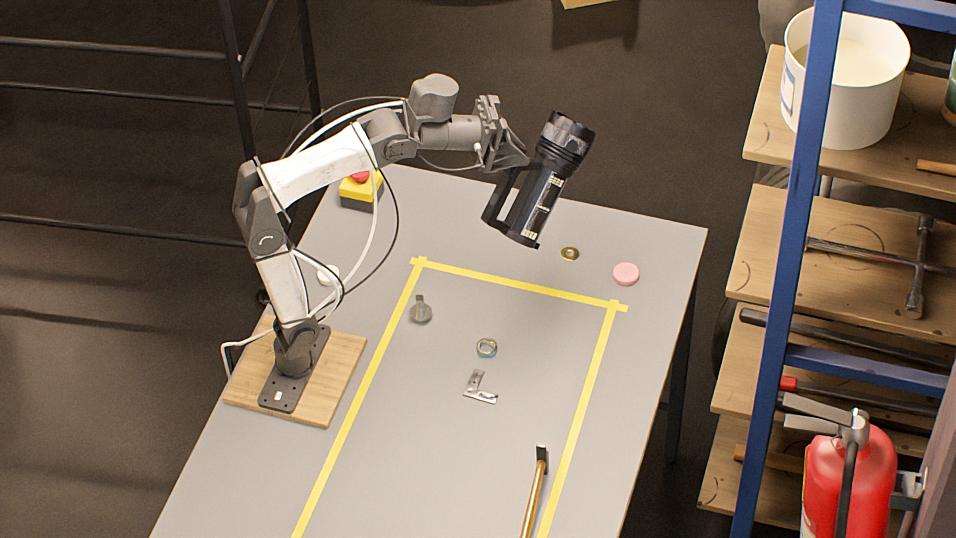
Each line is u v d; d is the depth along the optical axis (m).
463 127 2.492
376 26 4.556
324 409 2.699
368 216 3.026
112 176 4.175
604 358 2.771
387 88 4.370
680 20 4.529
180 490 2.610
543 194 2.608
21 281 3.928
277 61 4.468
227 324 3.809
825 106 2.188
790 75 2.317
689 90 4.322
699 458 3.494
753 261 2.628
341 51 4.486
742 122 4.229
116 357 3.750
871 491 2.065
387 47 4.490
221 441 2.677
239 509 2.581
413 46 4.489
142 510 3.448
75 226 3.757
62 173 4.191
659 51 4.438
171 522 2.566
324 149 2.434
